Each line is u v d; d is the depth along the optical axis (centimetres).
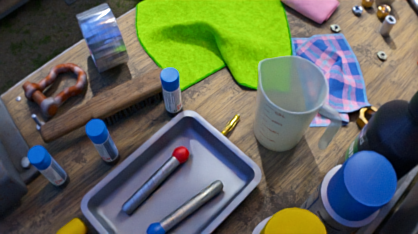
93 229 46.4
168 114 54.9
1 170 41.5
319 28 65.4
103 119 52.6
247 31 64.0
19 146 50.5
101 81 58.3
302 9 65.5
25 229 45.8
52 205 47.8
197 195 47.3
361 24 66.6
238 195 46.4
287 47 62.5
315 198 36.0
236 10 66.6
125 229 46.4
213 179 50.2
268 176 51.0
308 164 52.0
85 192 49.0
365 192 29.1
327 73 57.9
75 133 53.5
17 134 51.5
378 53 62.3
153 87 53.0
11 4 153.9
